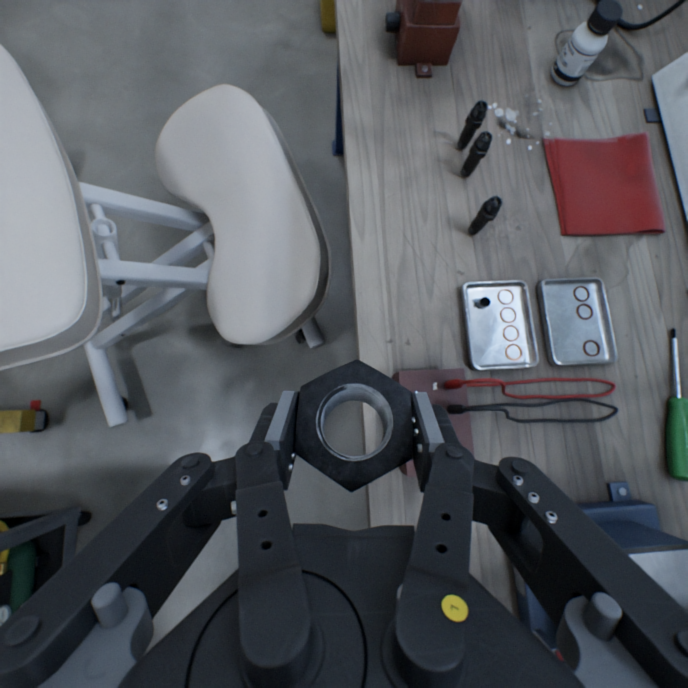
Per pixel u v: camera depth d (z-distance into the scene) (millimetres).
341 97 569
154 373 1335
